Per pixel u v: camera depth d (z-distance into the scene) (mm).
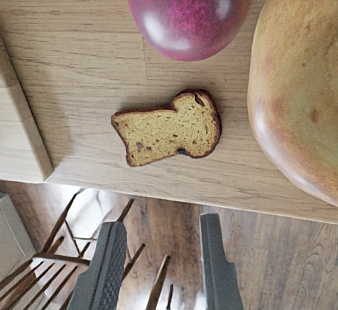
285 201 276
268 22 169
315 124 188
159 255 1887
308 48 168
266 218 1473
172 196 312
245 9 155
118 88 256
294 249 1538
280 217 1446
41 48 255
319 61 173
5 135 301
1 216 1926
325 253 1496
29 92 285
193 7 135
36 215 1999
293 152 196
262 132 202
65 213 1648
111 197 1701
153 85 246
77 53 249
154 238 1805
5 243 1985
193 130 249
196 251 1765
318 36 164
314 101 184
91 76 257
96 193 1716
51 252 1939
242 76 222
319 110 186
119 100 263
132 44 231
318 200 265
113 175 318
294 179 214
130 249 1936
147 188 315
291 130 190
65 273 1405
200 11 137
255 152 255
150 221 1727
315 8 156
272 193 274
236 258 1701
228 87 229
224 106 239
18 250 2104
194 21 140
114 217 1796
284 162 205
